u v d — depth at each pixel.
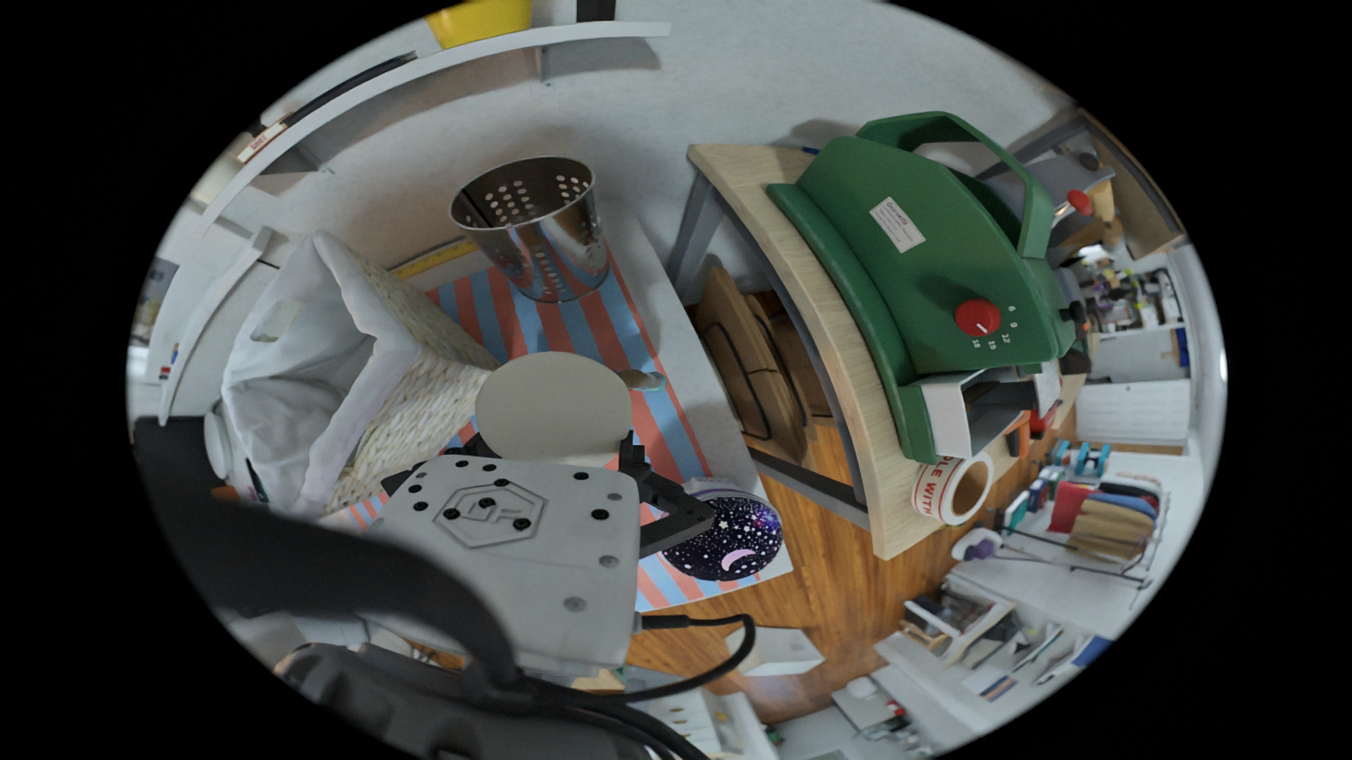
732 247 0.681
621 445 0.167
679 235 0.559
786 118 0.208
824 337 0.255
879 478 0.247
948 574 1.280
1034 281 0.095
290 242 0.124
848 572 1.173
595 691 0.913
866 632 1.186
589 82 0.114
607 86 0.126
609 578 0.066
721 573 0.207
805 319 0.270
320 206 0.114
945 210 0.118
